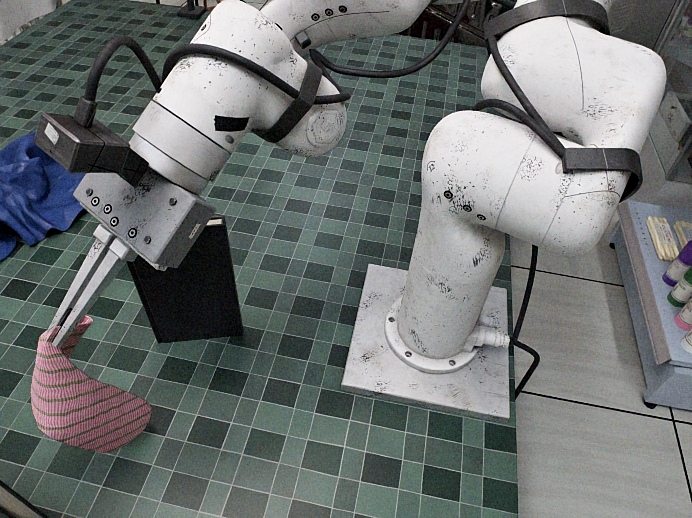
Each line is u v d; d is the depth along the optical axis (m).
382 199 0.866
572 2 0.438
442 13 1.660
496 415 0.589
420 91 1.128
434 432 0.587
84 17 1.309
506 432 0.591
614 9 1.367
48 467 0.533
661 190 1.713
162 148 0.377
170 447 0.557
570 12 0.436
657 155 1.785
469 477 0.553
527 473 1.286
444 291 0.532
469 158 0.426
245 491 0.530
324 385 0.621
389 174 0.915
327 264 0.757
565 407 1.419
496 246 0.507
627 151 0.393
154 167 0.381
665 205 1.752
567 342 1.573
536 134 0.427
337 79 1.144
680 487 1.276
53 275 0.713
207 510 0.515
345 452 0.565
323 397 0.610
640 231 1.617
